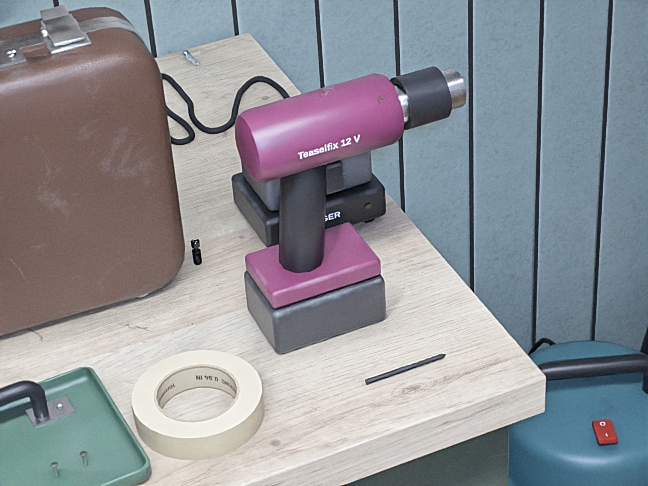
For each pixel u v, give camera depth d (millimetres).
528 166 2129
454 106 1341
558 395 1923
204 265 1492
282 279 1362
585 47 2059
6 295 1388
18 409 1345
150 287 1443
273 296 1350
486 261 2191
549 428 1882
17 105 1292
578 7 2020
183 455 1290
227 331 1415
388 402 1332
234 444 1295
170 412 1337
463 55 1986
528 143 2108
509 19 1985
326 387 1350
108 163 1354
